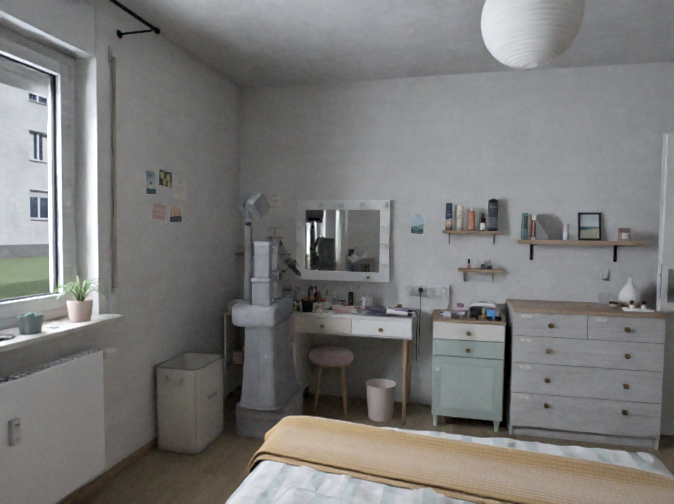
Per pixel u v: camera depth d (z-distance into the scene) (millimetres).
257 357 2945
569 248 3358
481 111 3461
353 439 1687
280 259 3888
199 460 2709
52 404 1976
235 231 3892
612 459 1584
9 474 1780
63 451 2037
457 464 1510
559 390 2998
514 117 3408
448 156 3531
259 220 3917
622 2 2359
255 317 2904
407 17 2575
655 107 3187
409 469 1465
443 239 3567
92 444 2206
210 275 3501
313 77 3606
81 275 2399
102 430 2270
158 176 2850
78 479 2124
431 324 3616
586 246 3330
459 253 3543
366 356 3749
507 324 3369
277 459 1559
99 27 2338
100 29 2345
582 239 3293
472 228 3419
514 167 3423
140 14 2567
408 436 1674
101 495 2329
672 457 2790
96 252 2371
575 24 1804
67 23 2149
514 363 3057
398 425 3243
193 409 2754
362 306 3283
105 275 2427
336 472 1480
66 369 2047
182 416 2766
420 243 3609
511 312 3170
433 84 3534
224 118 3656
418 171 3589
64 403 2039
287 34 2819
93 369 2205
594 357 2940
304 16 2579
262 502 1323
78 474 2123
